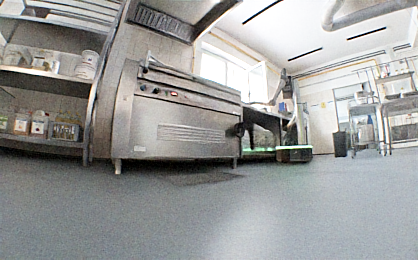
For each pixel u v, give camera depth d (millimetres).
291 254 208
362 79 3584
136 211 392
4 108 805
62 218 228
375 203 320
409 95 1420
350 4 2124
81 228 222
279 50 4259
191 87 1402
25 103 1031
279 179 971
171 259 202
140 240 246
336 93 7176
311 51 4037
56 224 194
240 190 729
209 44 3172
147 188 683
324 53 4073
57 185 432
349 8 2234
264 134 2498
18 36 715
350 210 331
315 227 290
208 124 1499
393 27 2172
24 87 903
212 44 3233
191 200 559
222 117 1627
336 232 244
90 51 1296
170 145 1223
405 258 85
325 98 4543
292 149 2118
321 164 1673
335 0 1875
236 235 300
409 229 139
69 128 1028
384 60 2987
